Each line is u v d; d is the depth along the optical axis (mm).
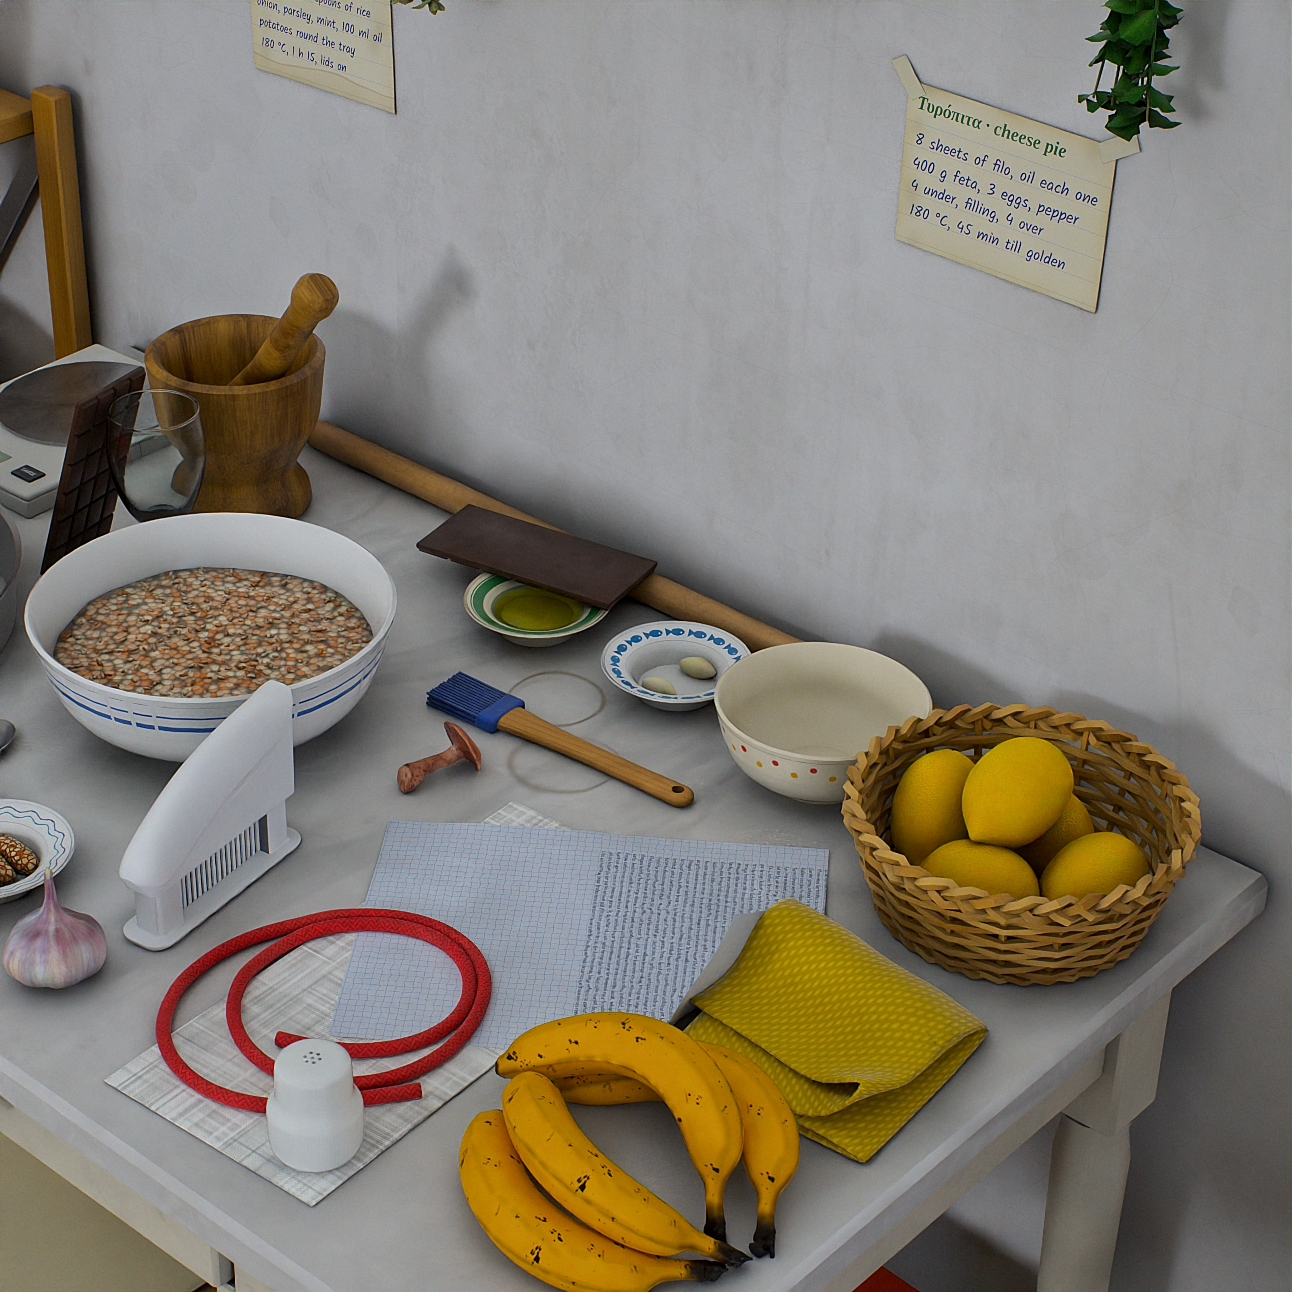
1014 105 1682
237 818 1708
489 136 1993
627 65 1878
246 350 2136
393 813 1805
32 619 1824
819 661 1879
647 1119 1562
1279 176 1580
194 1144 1536
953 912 1635
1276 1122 1857
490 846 1772
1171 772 1728
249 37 2126
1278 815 1756
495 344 2075
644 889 1737
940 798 1720
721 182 1863
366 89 2058
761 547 1971
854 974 1604
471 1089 1580
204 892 1719
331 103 2093
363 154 2091
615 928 1703
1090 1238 1901
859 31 1738
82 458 1990
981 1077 1599
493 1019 1628
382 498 2157
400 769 1821
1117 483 1740
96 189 2331
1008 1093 1591
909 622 1903
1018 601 1831
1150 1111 1930
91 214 2349
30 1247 2202
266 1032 1615
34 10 2292
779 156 1820
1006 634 1849
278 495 2105
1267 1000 1821
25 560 2065
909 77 1723
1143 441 1714
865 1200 1512
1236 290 1628
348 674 1793
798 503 1930
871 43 1735
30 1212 2235
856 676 1877
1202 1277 1959
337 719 1821
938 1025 1585
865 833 1666
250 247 2224
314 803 1812
